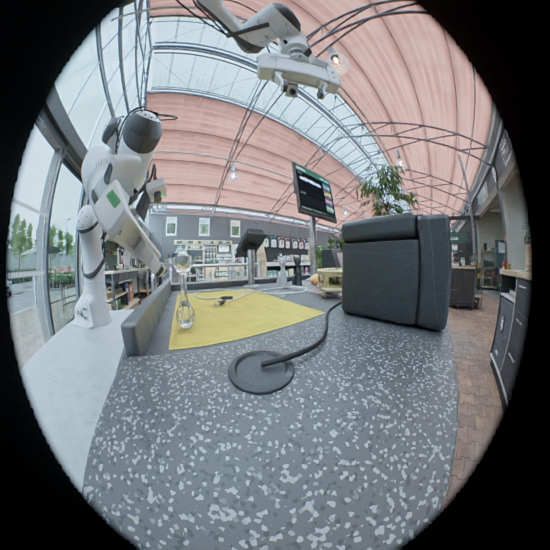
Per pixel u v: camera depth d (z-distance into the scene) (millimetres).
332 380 103
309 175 822
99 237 332
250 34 172
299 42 173
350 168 8552
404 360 97
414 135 2986
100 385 127
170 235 7385
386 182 3199
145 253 186
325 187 896
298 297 472
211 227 8674
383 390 76
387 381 83
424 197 6808
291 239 2798
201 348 176
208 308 352
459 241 1875
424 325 128
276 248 2626
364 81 2296
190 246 5169
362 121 4242
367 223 208
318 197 839
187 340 190
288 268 2772
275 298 462
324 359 133
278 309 352
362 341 153
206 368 120
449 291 98
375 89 2367
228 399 89
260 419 74
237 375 114
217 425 66
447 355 69
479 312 1002
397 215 164
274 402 88
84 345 190
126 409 51
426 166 3974
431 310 120
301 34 176
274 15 119
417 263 142
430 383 57
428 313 124
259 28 155
